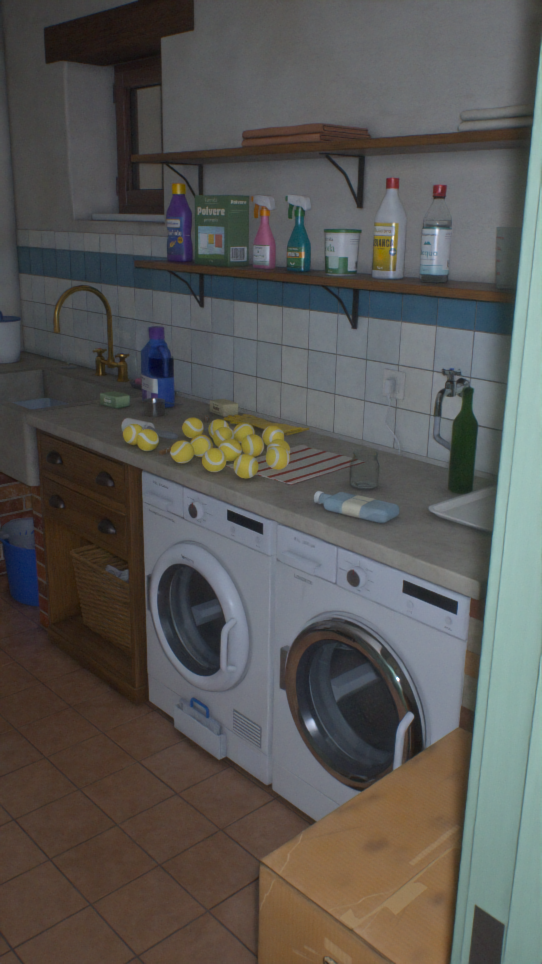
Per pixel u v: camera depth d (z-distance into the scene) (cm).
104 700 292.0
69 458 292.6
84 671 310.2
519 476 59.3
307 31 261.2
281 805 241.5
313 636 211.8
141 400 328.6
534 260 55.5
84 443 276.7
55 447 298.7
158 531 264.7
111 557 332.5
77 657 315.3
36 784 248.7
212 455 235.1
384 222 233.4
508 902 67.3
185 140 313.7
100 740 269.8
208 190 309.3
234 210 280.2
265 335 300.3
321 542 209.8
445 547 186.8
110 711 285.6
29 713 283.7
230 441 246.5
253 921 201.7
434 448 254.1
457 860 123.7
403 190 245.7
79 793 245.1
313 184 271.0
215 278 314.9
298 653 217.8
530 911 64.2
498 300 203.8
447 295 214.3
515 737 63.7
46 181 392.6
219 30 289.7
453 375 236.2
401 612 194.0
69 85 367.6
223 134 297.8
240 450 247.4
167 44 311.2
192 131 309.8
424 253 225.1
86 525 292.4
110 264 365.1
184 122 312.2
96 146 382.3
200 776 253.4
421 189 241.0
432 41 229.6
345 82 254.0
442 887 118.7
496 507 62.2
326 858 123.7
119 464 268.3
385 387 259.6
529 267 56.7
